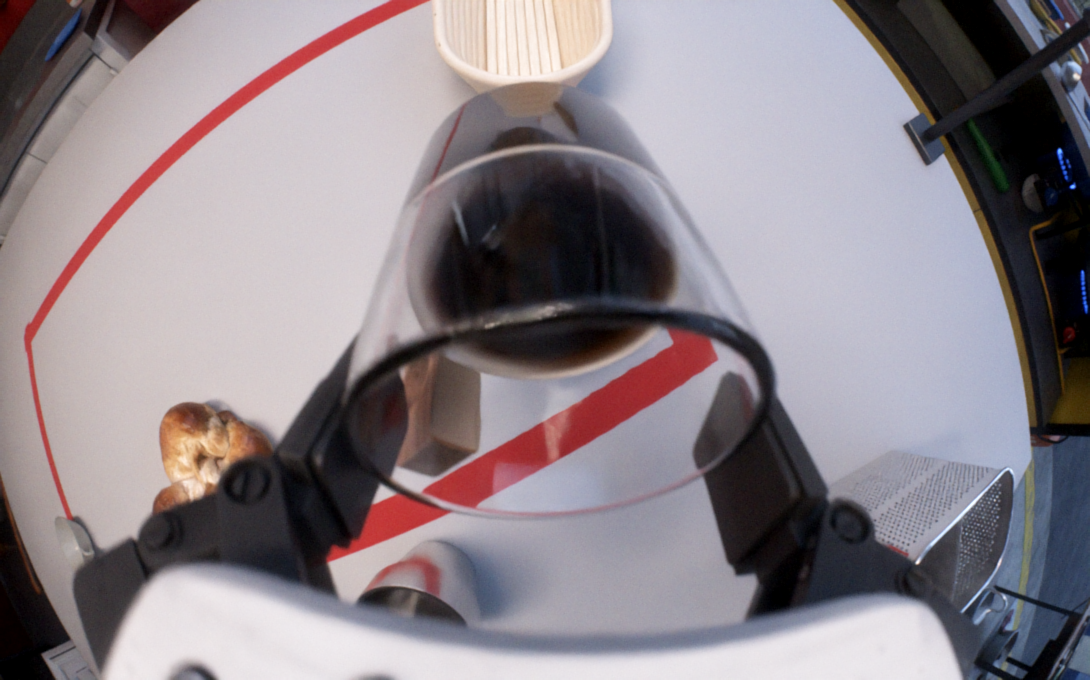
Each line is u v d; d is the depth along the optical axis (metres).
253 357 0.293
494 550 0.279
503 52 0.333
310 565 0.057
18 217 0.298
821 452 0.297
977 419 0.305
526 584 0.275
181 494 0.215
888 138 0.353
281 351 0.296
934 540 0.147
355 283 0.307
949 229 0.340
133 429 0.272
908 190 0.343
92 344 0.282
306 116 0.329
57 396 0.264
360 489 0.072
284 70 0.338
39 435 0.248
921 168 0.350
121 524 0.249
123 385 0.279
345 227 0.313
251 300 0.301
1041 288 0.524
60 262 0.293
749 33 0.363
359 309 0.304
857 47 0.375
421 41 0.345
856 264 0.325
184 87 0.335
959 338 0.319
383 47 0.343
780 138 0.342
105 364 0.280
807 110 0.350
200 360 0.290
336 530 0.064
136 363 0.284
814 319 0.315
